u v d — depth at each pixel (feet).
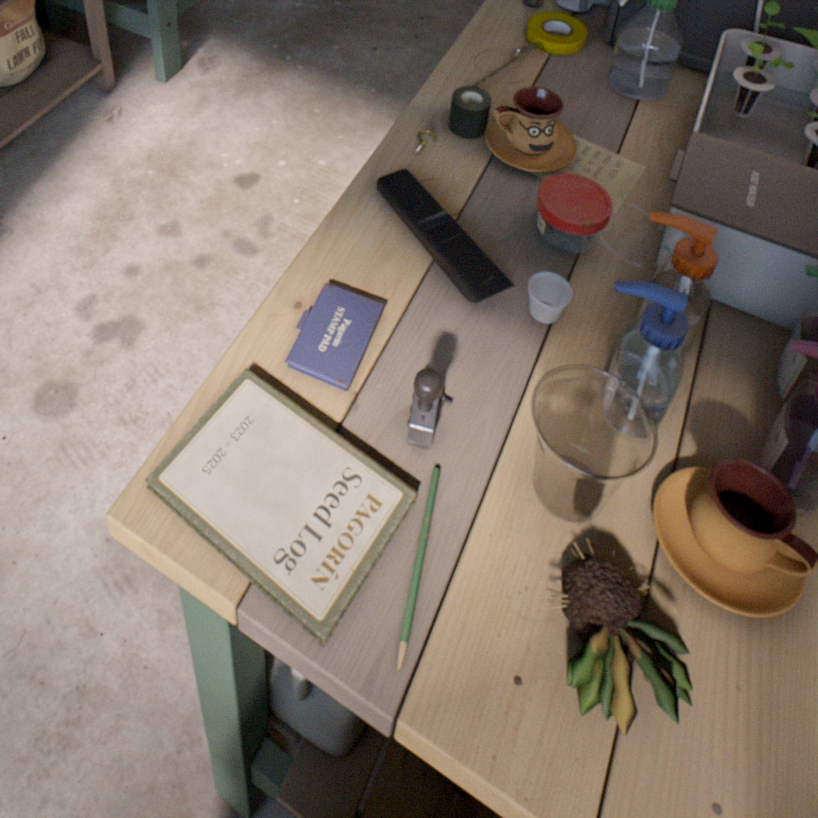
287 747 4.138
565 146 3.449
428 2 9.714
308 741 3.539
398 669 1.993
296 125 7.974
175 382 5.781
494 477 2.374
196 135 7.881
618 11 3.971
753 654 2.015
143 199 7.213
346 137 7.822
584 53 4.029
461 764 1.857
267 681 3.436
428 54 8.876
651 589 2.135
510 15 4.311
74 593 4.717
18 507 5.110
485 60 3.997
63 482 5.230
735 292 2.758
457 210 3.211
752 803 1.794
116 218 7.038
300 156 7.621
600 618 1.982
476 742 1.887
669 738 1.887
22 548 4.917
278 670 3.403
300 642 2.052
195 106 8.233
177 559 2.212
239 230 6.906
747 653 2.017
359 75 8.597
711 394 2.570
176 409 5.617
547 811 1.790
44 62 8.220
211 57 8.900
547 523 2.269
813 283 2.578
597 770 1.844
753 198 2.702
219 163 7.564
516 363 2.668
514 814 1.822
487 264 2.896
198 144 7.778
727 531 2.083
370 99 8.275
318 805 3.371
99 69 8.193
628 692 1.849
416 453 2.434
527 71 3.921
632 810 1.789
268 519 2.247
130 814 3.944
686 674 1.904
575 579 2.061
